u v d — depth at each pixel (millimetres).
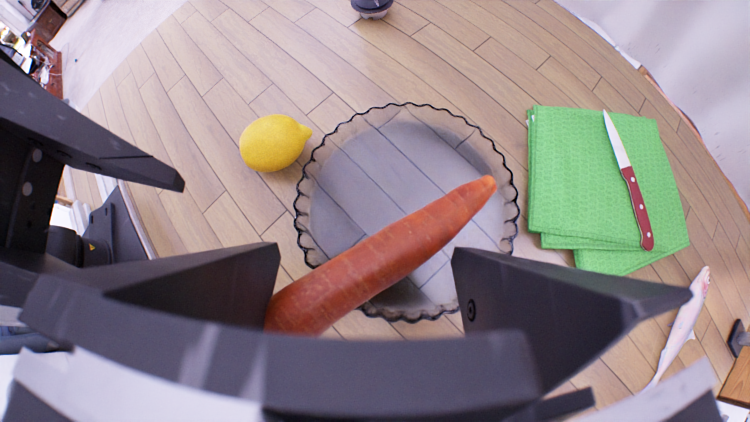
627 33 408
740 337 252
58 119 62
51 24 2361
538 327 58
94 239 374
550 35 464
